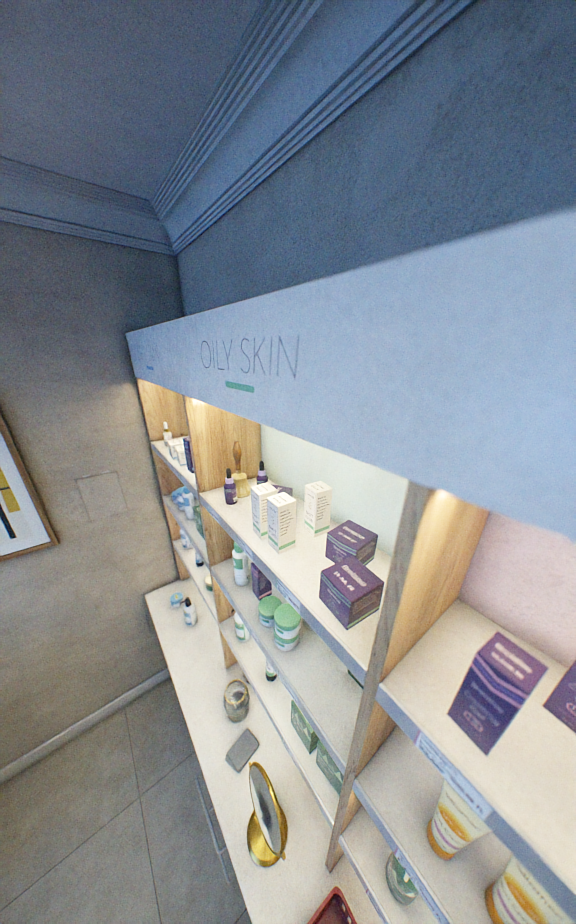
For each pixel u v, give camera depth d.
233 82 0.503
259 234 0.674
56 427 1.061
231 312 0.400
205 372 0.534
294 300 0.291
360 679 0.373
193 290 1.055
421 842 0.409
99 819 1.302
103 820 1.300
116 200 0.896
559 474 0.157
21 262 0.869
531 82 0.283
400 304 0.204
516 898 0.322
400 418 0.227
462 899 0.366
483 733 0.280
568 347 0.142
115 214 0.930
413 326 0.201
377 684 0.347
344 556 0.513
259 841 0.756
